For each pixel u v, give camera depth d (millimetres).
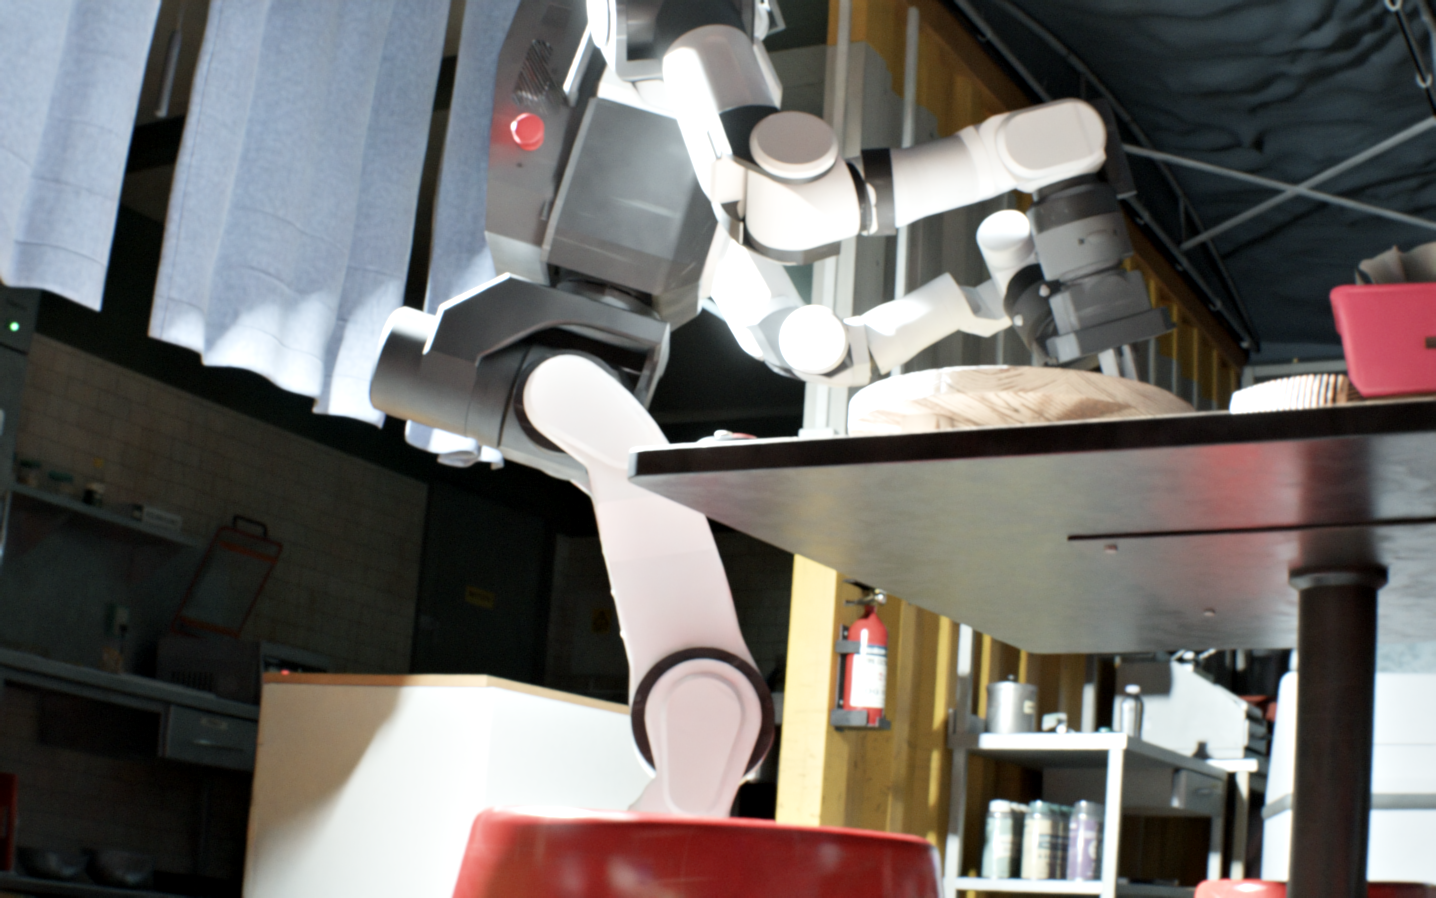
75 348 6130
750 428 8370
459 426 1982
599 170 1962
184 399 6584
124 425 6314
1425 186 6106
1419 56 4631
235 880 6607
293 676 3709
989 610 2001
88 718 5661
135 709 5567
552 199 1969
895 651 4333
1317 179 5653
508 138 1984
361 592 7377
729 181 1745
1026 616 2025
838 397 4132
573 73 1962
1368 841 1589
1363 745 1600
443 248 3194
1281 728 3119
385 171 3028
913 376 1563
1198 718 5382
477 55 3294
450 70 5030
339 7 2945
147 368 6429
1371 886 1952
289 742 3671
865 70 4325
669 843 1060
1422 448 1241
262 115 2798
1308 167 5948
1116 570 1716
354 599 7337
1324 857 1574
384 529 7530
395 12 3101
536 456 1972
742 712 1842
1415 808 2888
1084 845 4360
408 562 7649
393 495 7594
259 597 6860
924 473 1414
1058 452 1331
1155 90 5669
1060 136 1724
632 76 1877
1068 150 1724
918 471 1409
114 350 6292
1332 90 5525
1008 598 1921
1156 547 1603
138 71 2548
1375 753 2962
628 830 1069
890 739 4283
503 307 1972
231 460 6780
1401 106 5631
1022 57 5308
